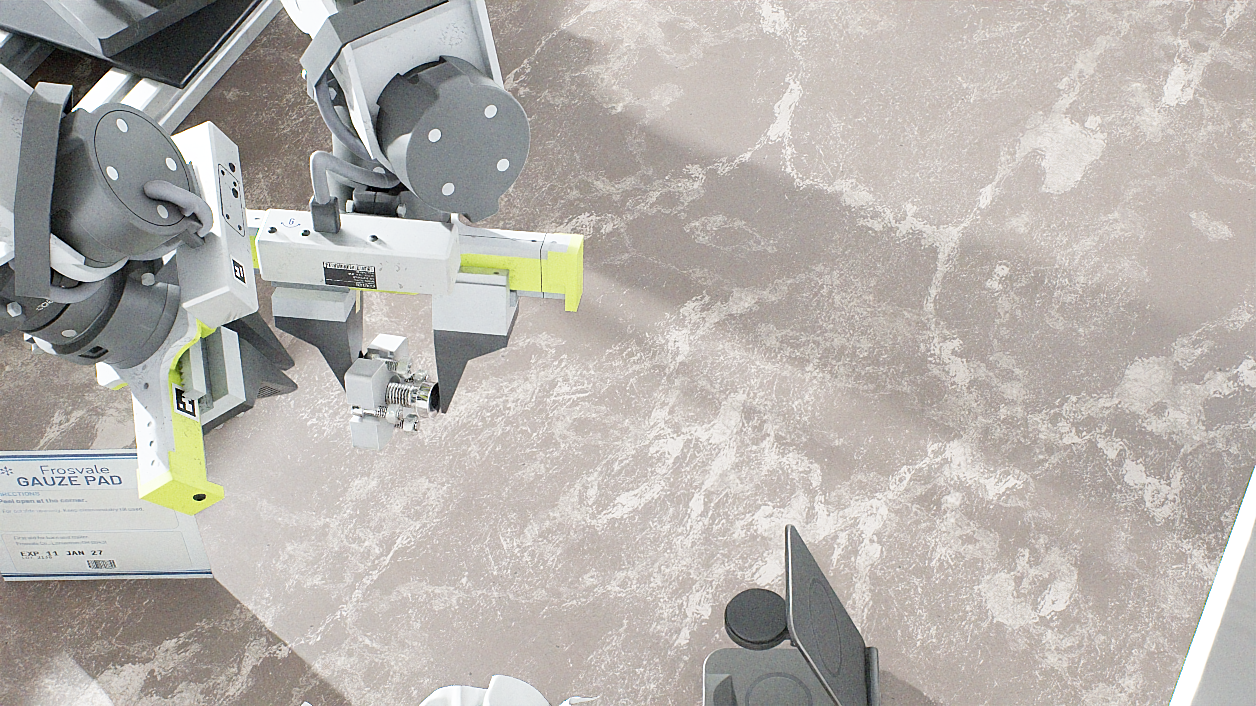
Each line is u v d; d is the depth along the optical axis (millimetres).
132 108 883
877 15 1391
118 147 865
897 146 1310
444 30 946
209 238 902
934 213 1271
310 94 986
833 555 1110
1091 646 1069
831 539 1117
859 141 1313
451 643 1081
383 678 1068
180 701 1062
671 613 1089
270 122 1339
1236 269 1235
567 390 1188
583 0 1408
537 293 1042
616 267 1249
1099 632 1074
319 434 1172
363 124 938
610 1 1407
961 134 1315
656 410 1177
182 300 894
